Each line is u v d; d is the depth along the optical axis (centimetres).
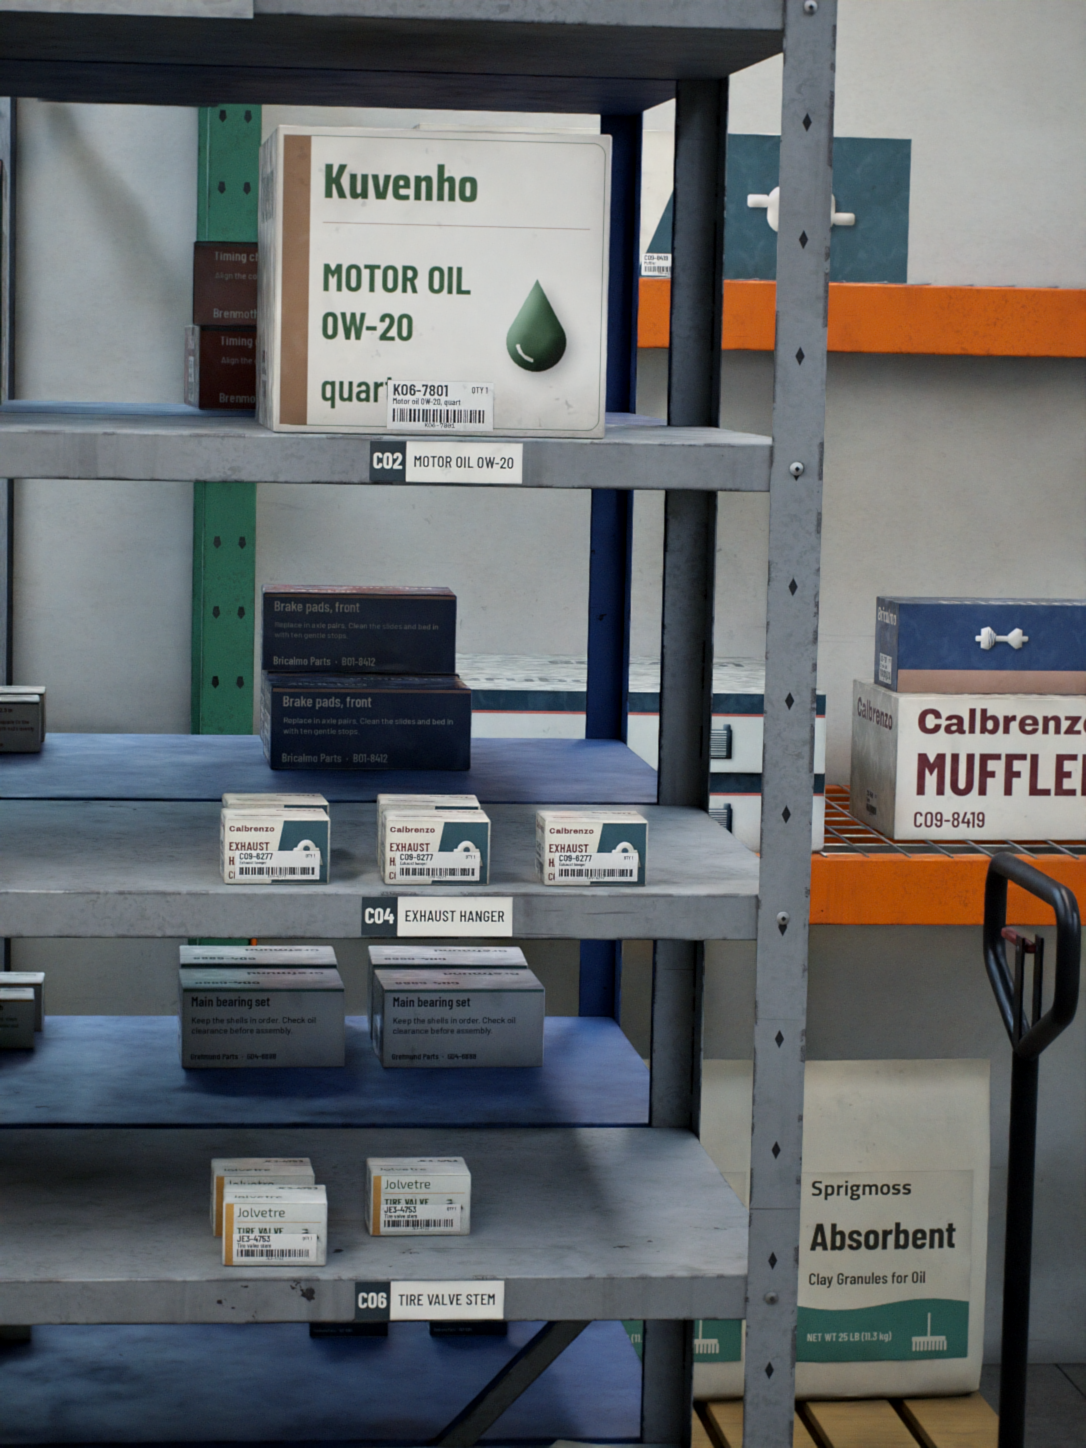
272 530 614.8
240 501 521.5
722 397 621.0
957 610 560.8
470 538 618.8
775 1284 243.9
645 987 630.7
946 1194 580.1
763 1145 242.7
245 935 237.5
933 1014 637.1
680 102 280.2
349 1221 255.8
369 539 616.8
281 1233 242.7
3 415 267.0
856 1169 577.2
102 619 613.2
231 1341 318.1
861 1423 570.6
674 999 287.9
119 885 238.4
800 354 237.2
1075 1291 645.6
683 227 281.3
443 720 305.1
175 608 614.4
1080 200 624.3
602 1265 245.3
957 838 557.0
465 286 237.2
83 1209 257.5
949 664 561.5
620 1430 294.7
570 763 312.6
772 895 240.9
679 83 280.0
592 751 322.1
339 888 239.2
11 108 598.9
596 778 302.4
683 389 282.7
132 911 236.5
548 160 237.0
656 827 272.8
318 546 616.0
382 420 237.5
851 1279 578.7
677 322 282.0
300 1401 300.7
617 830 242.3
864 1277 579.0
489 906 239.0
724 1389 579.4
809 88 235.4
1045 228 624.1
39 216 604.8
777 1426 245.0
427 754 305.2
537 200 237.2
